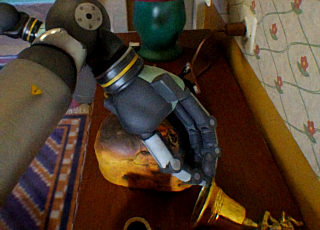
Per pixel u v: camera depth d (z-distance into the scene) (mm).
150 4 764
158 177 487
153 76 378
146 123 364
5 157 232
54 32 348
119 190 515
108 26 374
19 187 1511
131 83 374
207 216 418
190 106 397
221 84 736
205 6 1104
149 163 474
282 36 521
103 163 504
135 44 877
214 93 710
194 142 413
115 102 383
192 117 404
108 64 369
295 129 490
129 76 368
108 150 490
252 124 619
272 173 521
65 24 351
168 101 366
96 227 465
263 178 514
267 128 603
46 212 1389
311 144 445
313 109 436
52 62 327
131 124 371
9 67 307
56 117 301
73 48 351
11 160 236
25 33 732
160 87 358
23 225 1346
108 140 491
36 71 302
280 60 532
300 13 461
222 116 645
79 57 355
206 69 783
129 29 2507
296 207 469
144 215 475
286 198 482
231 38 811
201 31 971
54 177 1545
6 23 723
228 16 826
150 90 367
